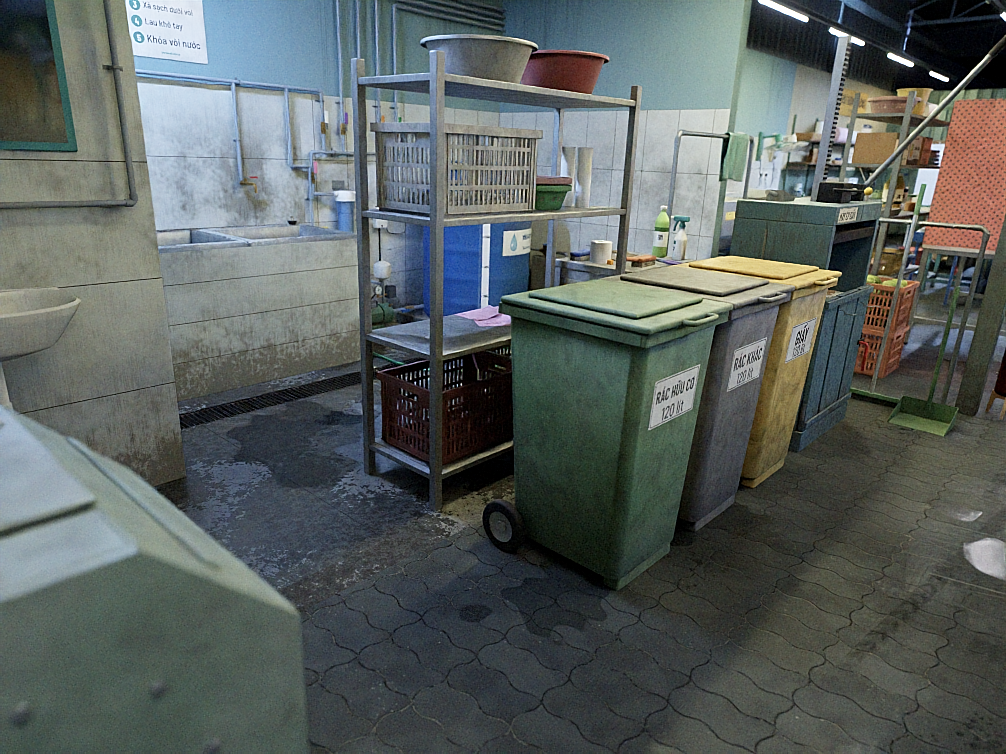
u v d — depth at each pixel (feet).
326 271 13.038
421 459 8.631
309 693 5.544
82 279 7.535
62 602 2.044
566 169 9.801
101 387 7.943
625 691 5.683
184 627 2.362
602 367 6.259
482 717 5.369
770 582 7.231
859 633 6.500
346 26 14.503
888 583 7.296
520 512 7.546
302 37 13.858
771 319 7.955
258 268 12.012
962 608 6.933
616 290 7.056
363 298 8.411
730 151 12.993
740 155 13.325
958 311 21.343
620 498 6.531
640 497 6.708
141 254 7.916
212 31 12.590
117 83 7.229
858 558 7.736
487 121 18.079
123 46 7.300
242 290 11.892
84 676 2.147
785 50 30.266
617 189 16.333
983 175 15.329
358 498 8.561
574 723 5.346
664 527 7.361
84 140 7.241
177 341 11.278
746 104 28.487
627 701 5.580
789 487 9.363
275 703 2.742
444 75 6.851
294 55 13.824
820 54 33.116
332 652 6.000
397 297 17.258
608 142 16.236
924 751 5.224
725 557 7.653
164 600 2.283
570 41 16.381
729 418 7.863
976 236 15.647
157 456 8.620
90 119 7.237
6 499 2.368
